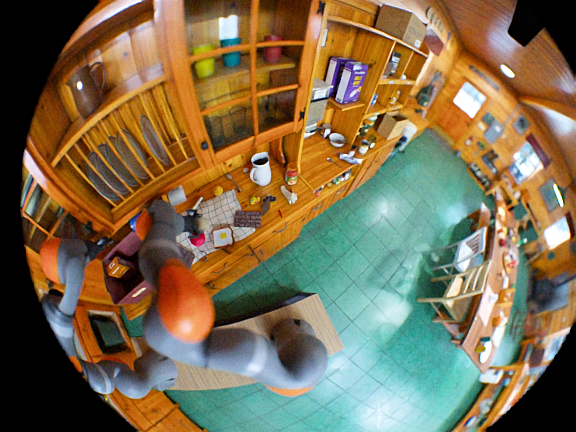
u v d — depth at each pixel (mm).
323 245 1865
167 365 386
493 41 604
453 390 765
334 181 1617
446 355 1180
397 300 1620
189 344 192
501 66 1073
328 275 1695
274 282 1572
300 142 938
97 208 290
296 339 434
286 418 718
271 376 266
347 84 886
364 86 1016
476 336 746
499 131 2342
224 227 898
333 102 1016
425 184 2715
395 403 838
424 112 3511
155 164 538
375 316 1504
